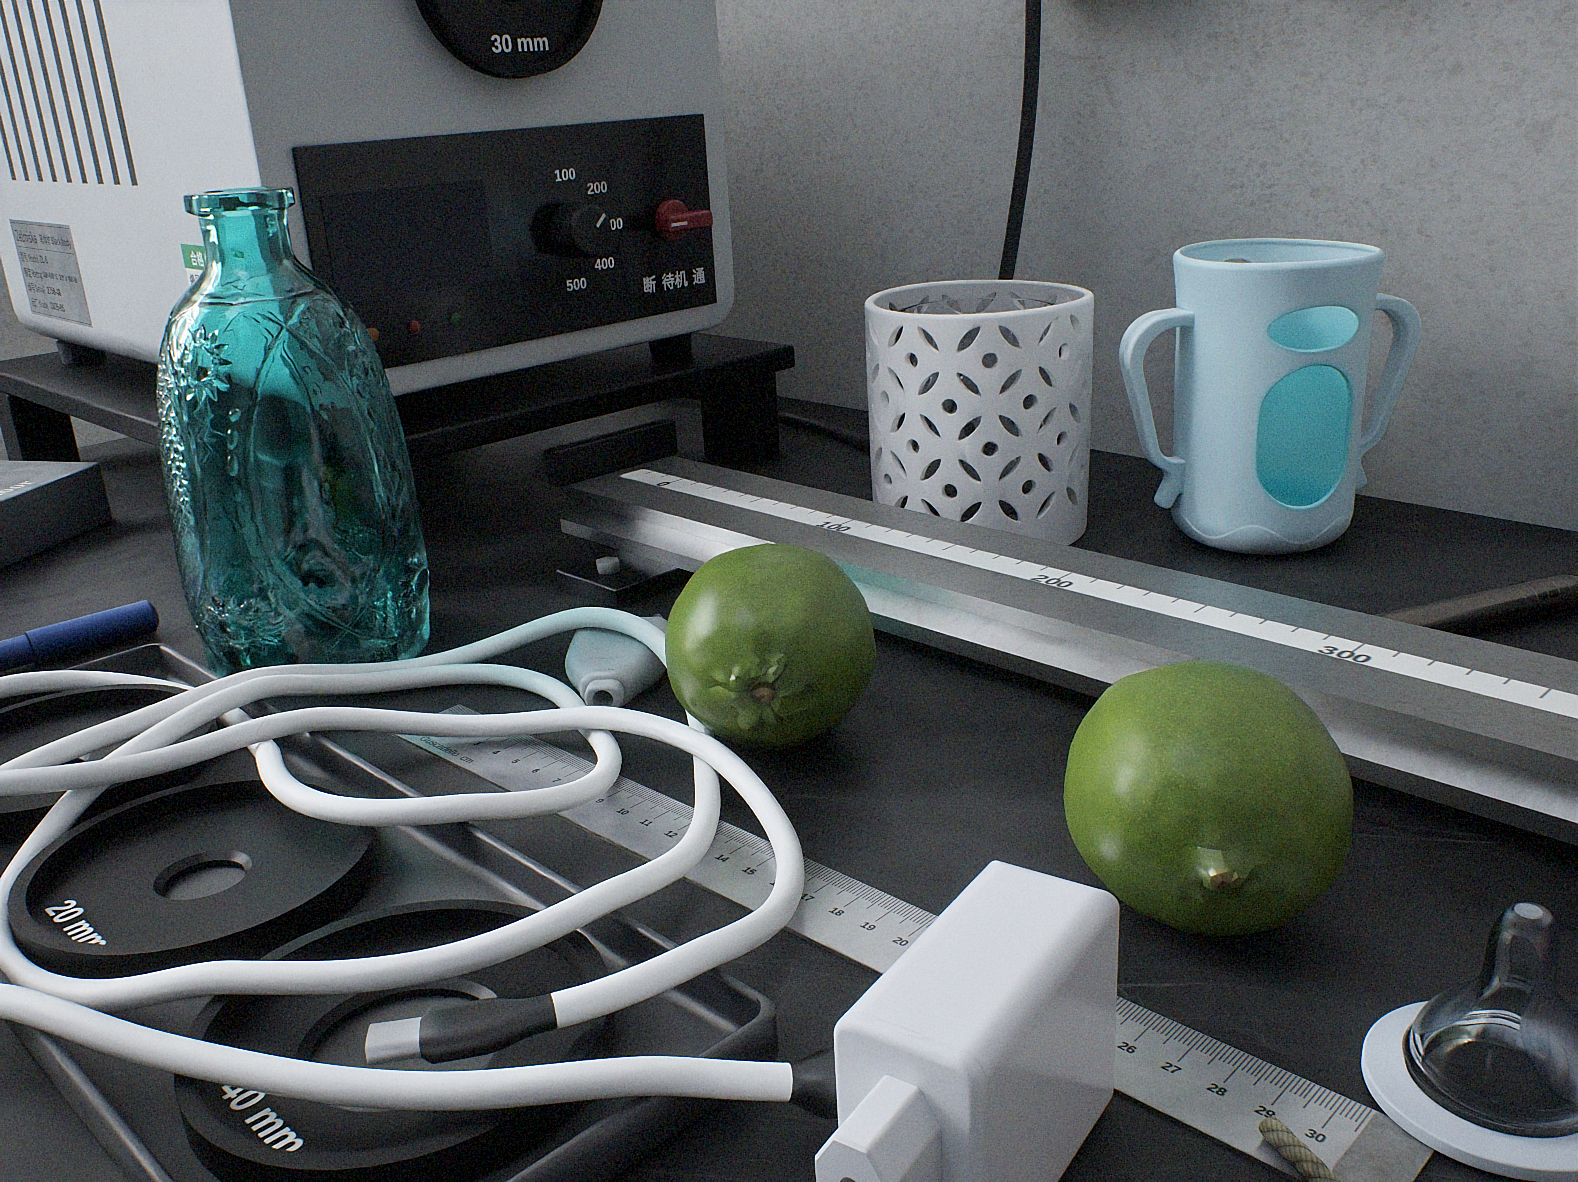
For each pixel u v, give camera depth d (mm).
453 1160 259
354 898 354
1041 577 471
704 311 705
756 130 844
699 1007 307
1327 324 578
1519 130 552
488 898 354
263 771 391
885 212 791
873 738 433
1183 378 561
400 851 378
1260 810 296
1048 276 726
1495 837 361
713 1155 270
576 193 635
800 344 869
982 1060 218
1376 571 545
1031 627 453
